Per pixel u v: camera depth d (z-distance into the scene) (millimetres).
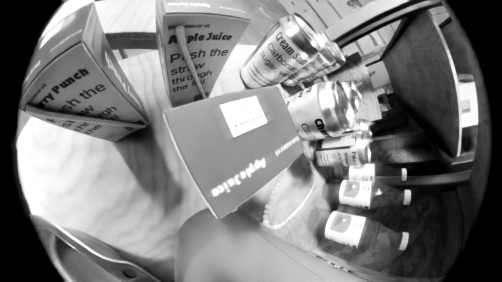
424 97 269
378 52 1845
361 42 2065
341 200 222
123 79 55
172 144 120
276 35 100
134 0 82
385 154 518
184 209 114
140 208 88
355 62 314
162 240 91
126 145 91
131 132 93
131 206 83
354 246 128
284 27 91
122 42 101
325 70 225
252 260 50
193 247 67
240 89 180
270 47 113
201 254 58
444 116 135
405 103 614
